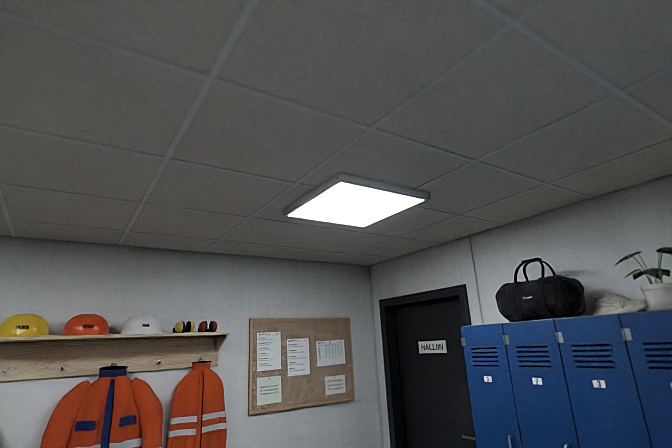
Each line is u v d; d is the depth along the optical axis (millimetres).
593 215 2416
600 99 1400
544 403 2026
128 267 2914
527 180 2098
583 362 1902
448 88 1295
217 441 2859
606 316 1843
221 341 2995
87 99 1256
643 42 1133
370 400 3733
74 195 1987
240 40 1049
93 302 2737
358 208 2275
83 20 961
